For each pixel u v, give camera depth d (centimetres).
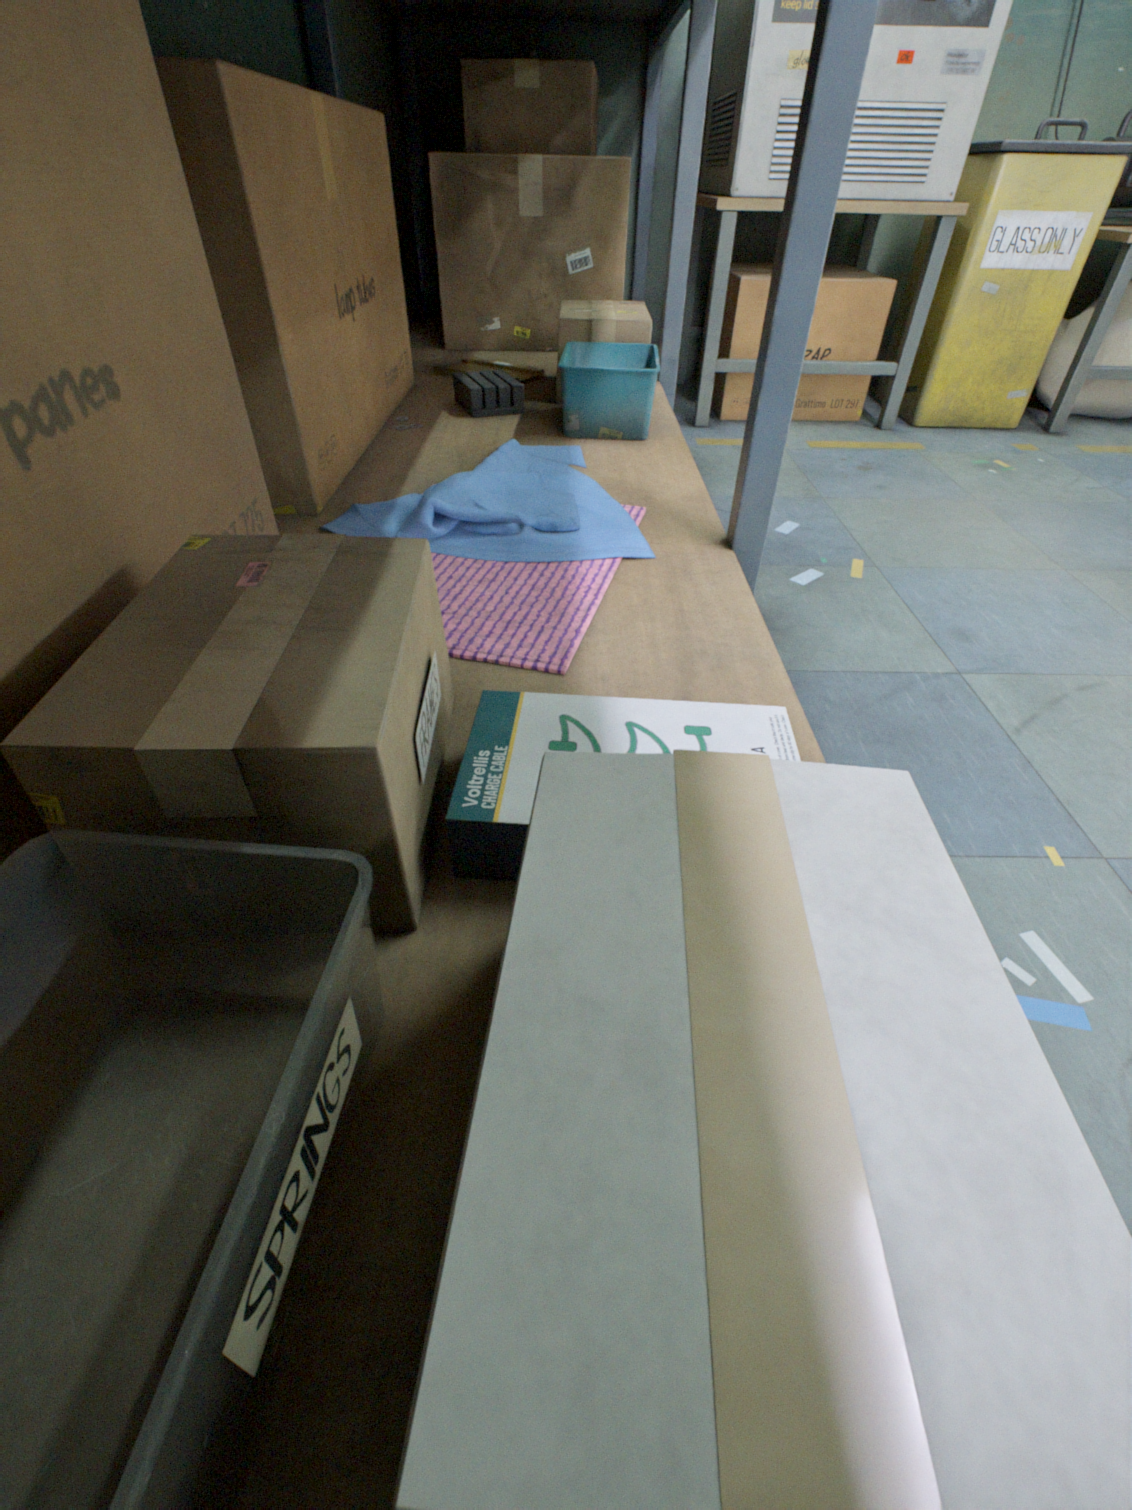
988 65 128.5
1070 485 140.8
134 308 45.6
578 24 160.4
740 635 61.3
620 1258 15.2
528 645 58.7
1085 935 56.5
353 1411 22.6
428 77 166.1
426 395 124.4
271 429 74.3
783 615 96.9
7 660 35.5
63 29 38.9
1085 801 68.8
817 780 27.4
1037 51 163.3
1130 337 164.4
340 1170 28.1
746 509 72.0
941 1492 12.6
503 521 75.0
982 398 167.3
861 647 90.7
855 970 20.9
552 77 133.7
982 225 145.8
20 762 28.7
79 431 40.6
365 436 98.9
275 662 33.2
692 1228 15.7
